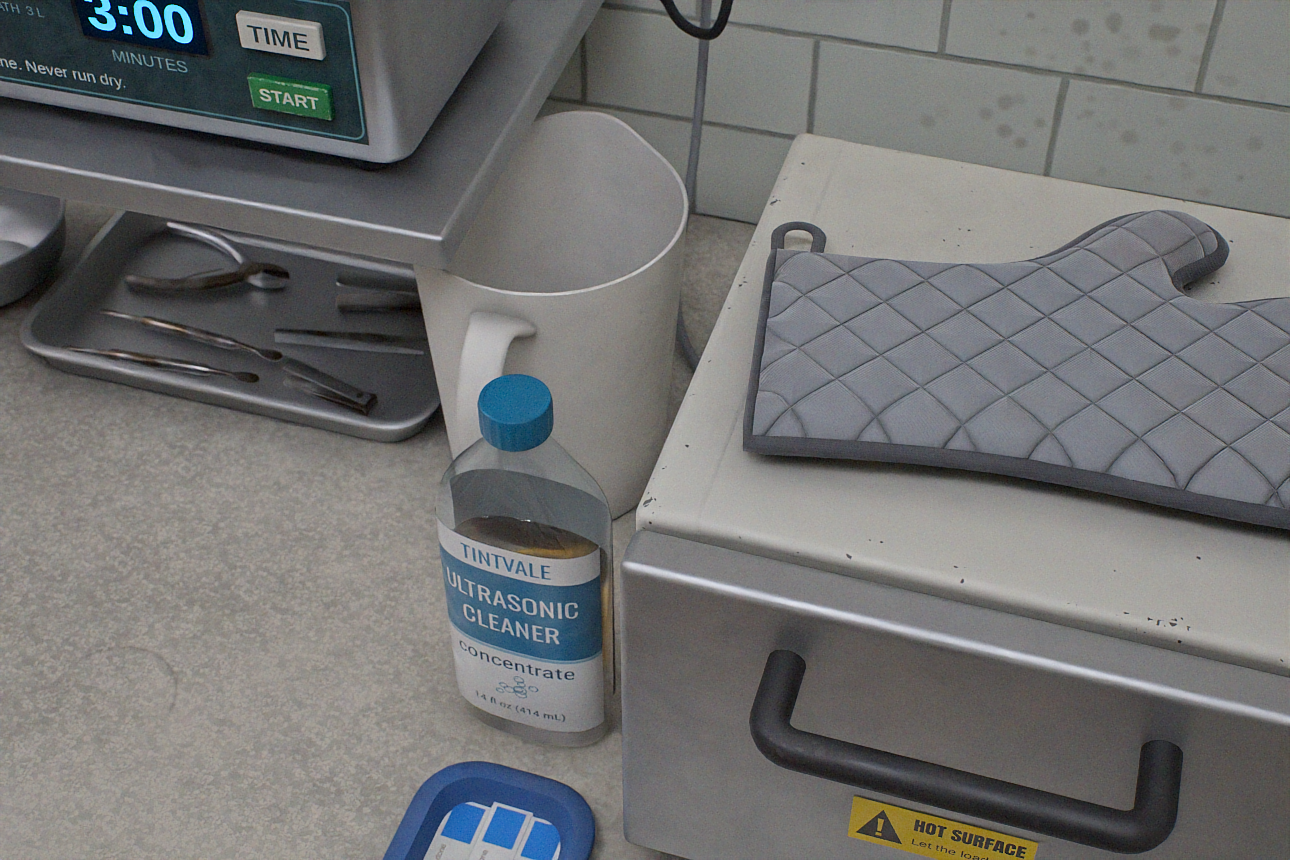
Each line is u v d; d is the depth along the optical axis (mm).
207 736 855
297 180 817
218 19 770
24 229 1131
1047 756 642
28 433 1007
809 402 664
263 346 1060
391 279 1076
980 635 618
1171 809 598
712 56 1069
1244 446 645
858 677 644
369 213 799
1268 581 634
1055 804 597
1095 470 649
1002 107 1036
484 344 811
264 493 973
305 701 870
